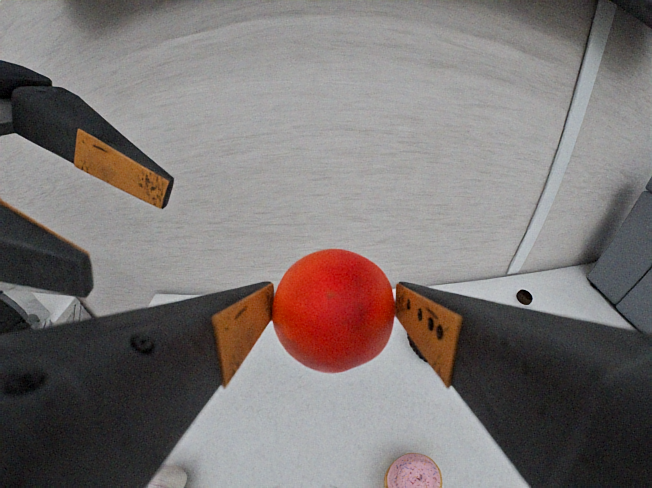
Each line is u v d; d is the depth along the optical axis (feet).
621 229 0.954
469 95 0.773
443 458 0.608
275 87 0.761
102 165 0.243
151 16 0.512
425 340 0.214
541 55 0.616
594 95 0.675
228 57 0.668
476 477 0.522
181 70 0.668
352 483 0.574
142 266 1.255
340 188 1.035
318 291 0.258
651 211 0.738
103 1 0.429
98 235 1.088
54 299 1.341
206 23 0.573
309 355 0.257
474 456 0.588
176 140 0.840
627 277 0.909
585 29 0.501
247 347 0.220
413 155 0.948
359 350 0.251
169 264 1.253
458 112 0.823
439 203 1.095
